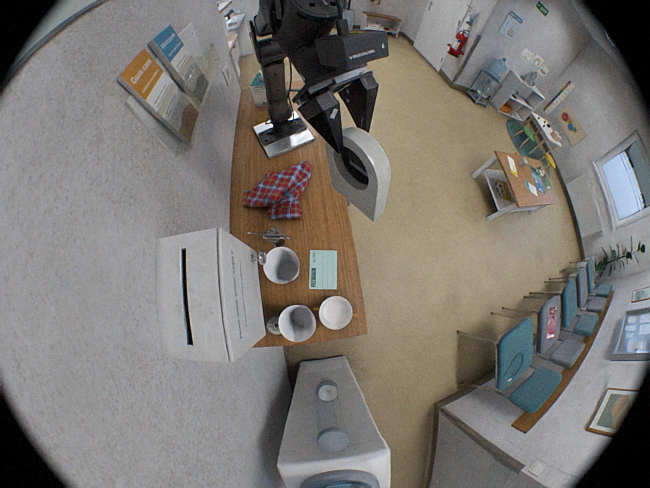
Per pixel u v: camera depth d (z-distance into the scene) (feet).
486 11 2.353
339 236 2.114
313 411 1.954
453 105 6.406
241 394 1.499
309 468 0.993
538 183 3.865
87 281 0.403
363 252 4.749
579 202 4.583
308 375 3.172
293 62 0.661
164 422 0.526
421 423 3.579
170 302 0.824
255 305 1.296
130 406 0.390
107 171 0.528
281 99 1.715
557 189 5.781
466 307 4.410
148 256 0.822
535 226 5.102
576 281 3.104
